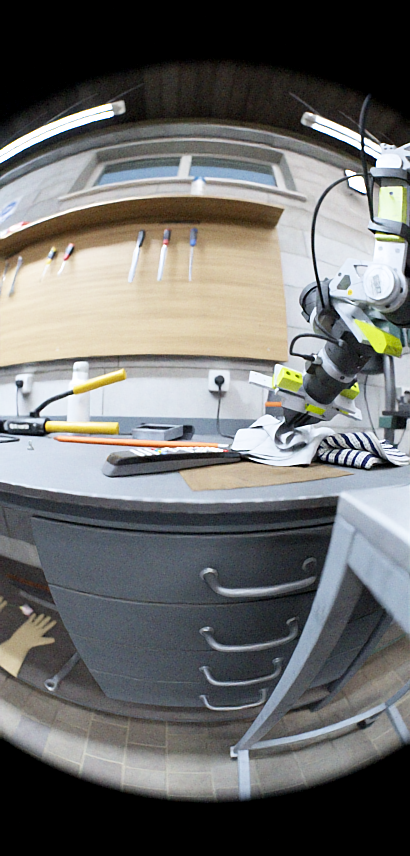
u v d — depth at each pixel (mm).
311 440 366
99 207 650
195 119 727
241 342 849
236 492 218
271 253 836
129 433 756
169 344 830
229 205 719
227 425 887
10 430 572
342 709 281
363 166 75
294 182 854
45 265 755
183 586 250
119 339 814
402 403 608
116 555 242
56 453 359
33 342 781
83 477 236
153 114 617
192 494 209
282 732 252
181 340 833
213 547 250
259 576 257
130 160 882
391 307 167
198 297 827
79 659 417
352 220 890
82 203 769
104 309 801
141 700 265
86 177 821
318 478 262
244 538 252
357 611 280
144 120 684
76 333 798
